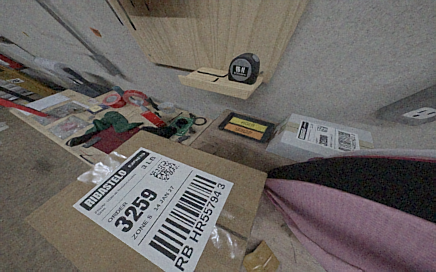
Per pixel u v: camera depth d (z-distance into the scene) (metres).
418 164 0.075
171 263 0.076
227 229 0.087
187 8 0.216
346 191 0.080
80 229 0.089
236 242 0.083
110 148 0.511
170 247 0.081
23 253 0.813
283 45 0.207
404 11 0.139
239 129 0.388
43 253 0.811
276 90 0.313
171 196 0.102
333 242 0.123
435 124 0.231
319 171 0.114
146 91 0.699
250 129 0.390
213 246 0.082
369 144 0.239
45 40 0.637
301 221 0.170
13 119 1.755
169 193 0.104
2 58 1.577
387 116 0.223
